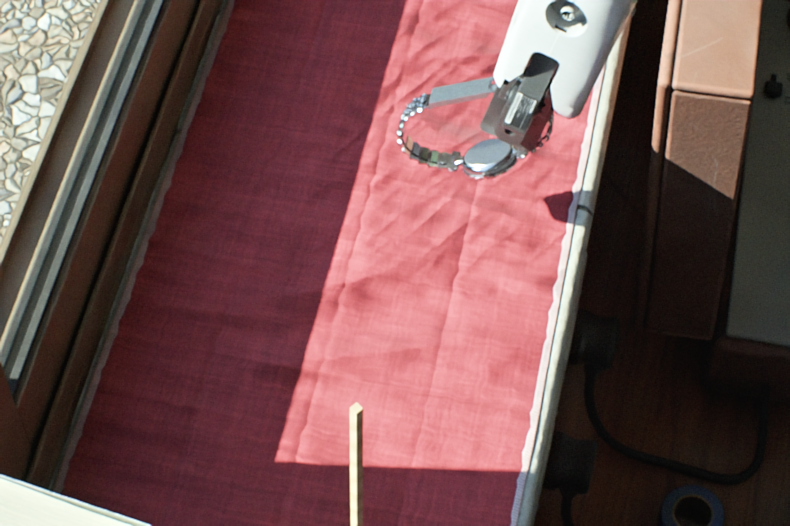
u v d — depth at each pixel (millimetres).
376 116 1080
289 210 1044
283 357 992
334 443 964
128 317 1004
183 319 1004
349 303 1010
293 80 1095
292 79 1095
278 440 964
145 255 1027
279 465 955
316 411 973
